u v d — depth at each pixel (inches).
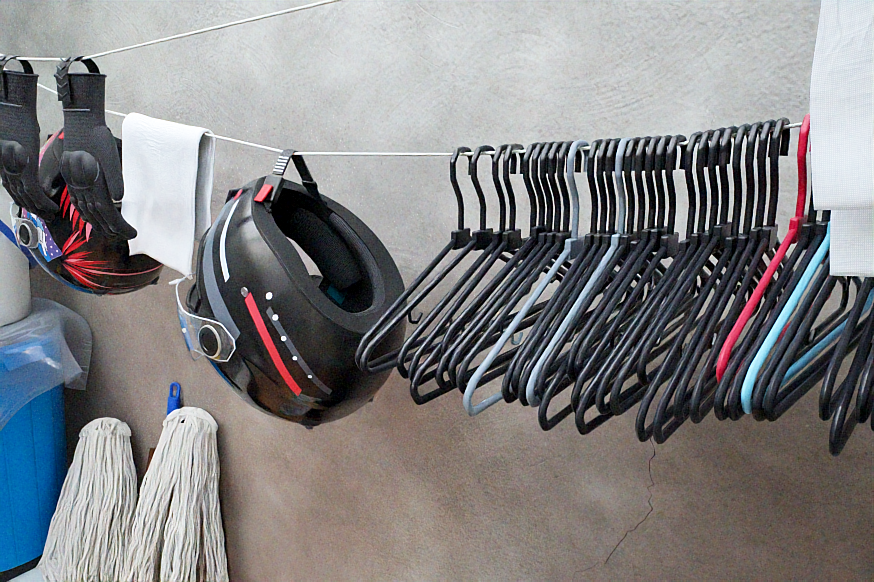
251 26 53.20
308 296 36.52
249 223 38.22
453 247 34.27
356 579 58.10
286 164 39.62
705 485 40.59
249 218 38.40
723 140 26.29
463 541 51.13
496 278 29.75
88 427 68.61
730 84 35.99
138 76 61.55
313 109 51.39
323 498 58.55
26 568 68.10
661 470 41.88
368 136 49.11
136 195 48.19
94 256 48.52
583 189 41.28
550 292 43.69
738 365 21.56
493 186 44.46
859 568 36.90
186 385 65.92
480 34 43.08
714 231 27.24
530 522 47.61
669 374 26.39
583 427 23.59
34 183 44.98
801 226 25.96
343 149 50.52
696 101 37.03
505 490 48.22
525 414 46.24
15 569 67.27
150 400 69.61
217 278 38.51
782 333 26.54
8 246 63.37
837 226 19.85
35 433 66.08
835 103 18.53
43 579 65.65
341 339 37.00
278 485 61.38
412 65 46.09
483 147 32.76
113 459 67.94
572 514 45.71
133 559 61.32
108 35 62.77
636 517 43.31
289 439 59.44
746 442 38.87
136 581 61.37
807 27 33.73
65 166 40.31
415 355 27.78
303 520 60.46
